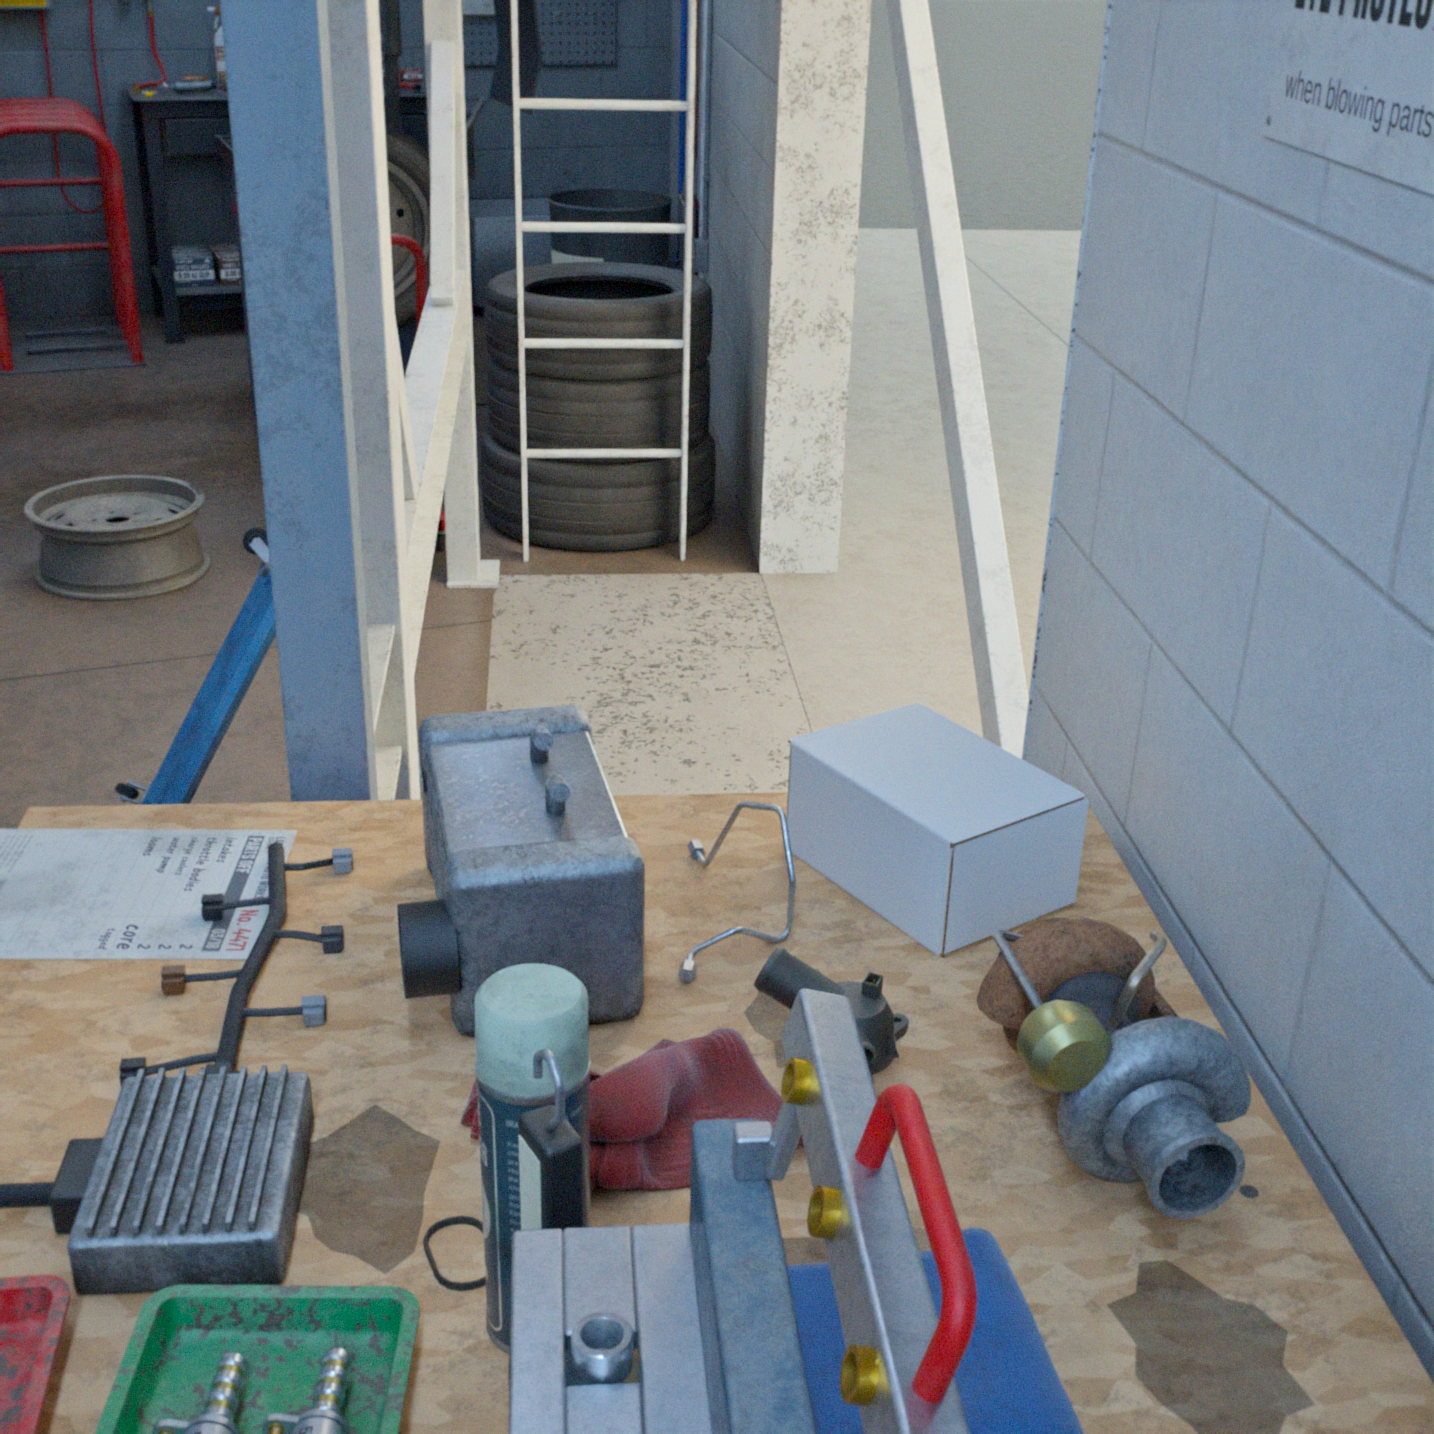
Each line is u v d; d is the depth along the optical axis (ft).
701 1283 2.272
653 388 14.959
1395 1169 3.797
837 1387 3.189
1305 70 4.142
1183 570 5.017
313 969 4.651
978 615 8.440
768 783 11.553
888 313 24.577
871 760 5.041
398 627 7.096
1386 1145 3.837
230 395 19.829
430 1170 3.938
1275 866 4.408
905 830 4.775
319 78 4.785
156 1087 3.904
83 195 22.538
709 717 12.449
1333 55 3.994
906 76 9.905
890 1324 1.689
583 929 4.298
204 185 23.034
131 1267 3.528
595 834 4.416
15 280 22.653
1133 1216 3.861
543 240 23.499
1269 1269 3.721
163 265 21.503
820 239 13.894
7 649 13.211
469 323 13.752
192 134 20.961
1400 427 3.723
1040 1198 3.907
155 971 4.622
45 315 22.964
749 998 4.583
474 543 14.540
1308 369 4.170
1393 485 3.758
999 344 23.052
